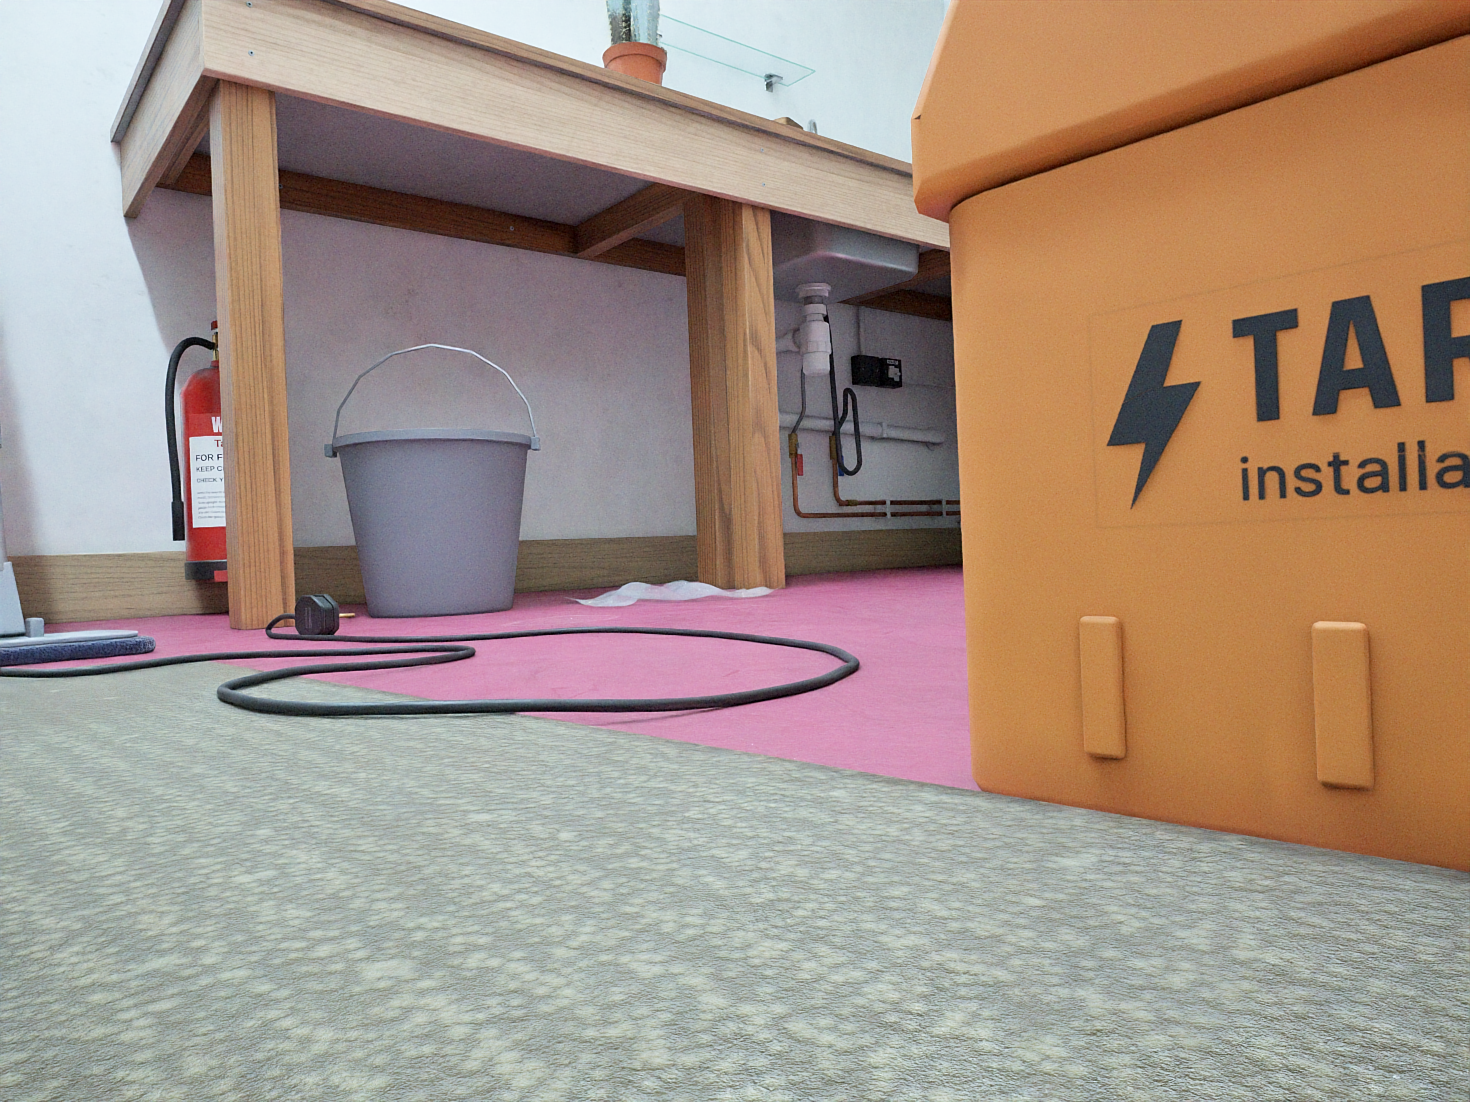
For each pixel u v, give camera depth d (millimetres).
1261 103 251
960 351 320
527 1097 140
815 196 1988
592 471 2448
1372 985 164
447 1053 154
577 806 300
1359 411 237
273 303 1369
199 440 1777
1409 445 230
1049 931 191
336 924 210
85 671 734
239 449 1338
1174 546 270
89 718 525
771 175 1917
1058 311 292
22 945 206
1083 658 286
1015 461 303
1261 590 254
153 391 1863
